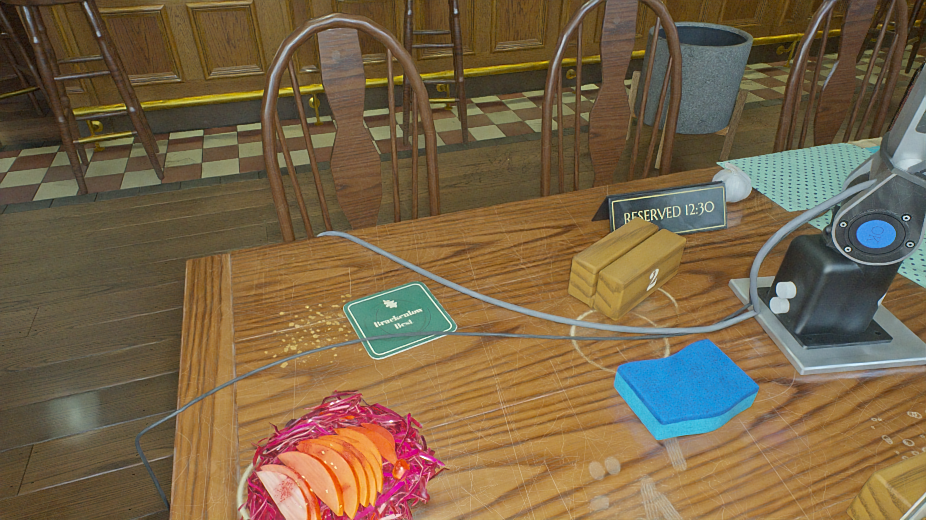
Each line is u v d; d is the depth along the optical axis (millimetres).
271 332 578
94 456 1320
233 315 599
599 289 589
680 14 3358
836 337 556
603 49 1241
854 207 485
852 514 419
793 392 518
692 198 719
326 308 608
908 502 379
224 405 503
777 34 3608
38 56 2024
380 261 677
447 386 521
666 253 606
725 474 450
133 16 2505
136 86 2642
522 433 480
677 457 462
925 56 3797
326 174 2441
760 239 717
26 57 2599
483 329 582
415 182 1175
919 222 465
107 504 1225
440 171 2468
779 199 793
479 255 687
